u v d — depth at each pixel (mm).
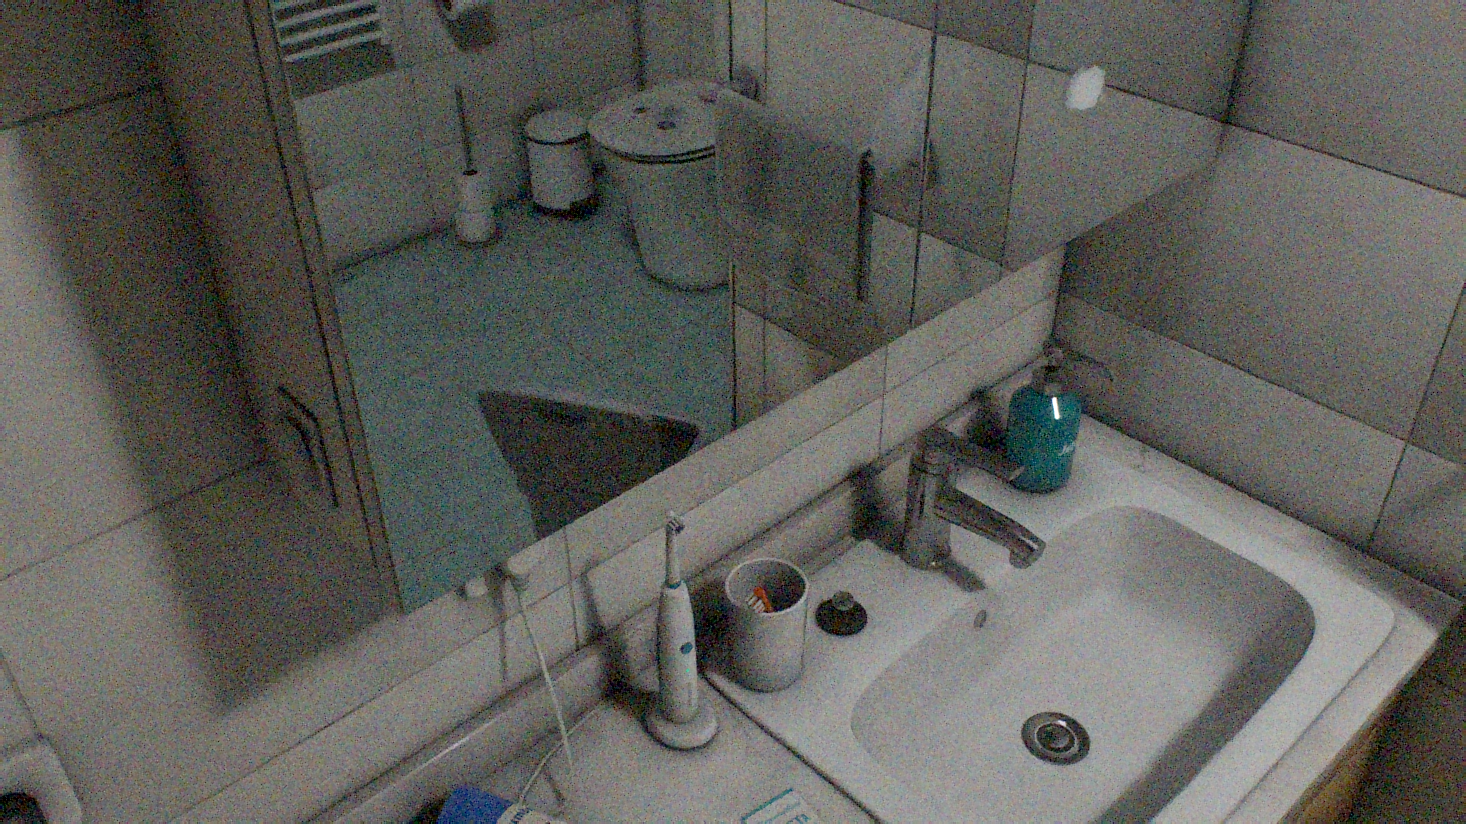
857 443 1319
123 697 832
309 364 688
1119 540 1397
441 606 999
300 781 974
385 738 1019
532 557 993
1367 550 1319
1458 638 1282
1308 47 1152
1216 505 1381
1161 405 1436
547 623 1097
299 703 940
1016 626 1352
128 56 666
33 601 760
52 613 771
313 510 795
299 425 732
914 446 1228
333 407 688
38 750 792
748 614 1108
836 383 1245
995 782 1238
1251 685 1311
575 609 1116
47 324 696
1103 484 1400
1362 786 1445
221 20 584
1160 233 1346
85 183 678
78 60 650
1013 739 1280
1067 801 1219
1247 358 1330
